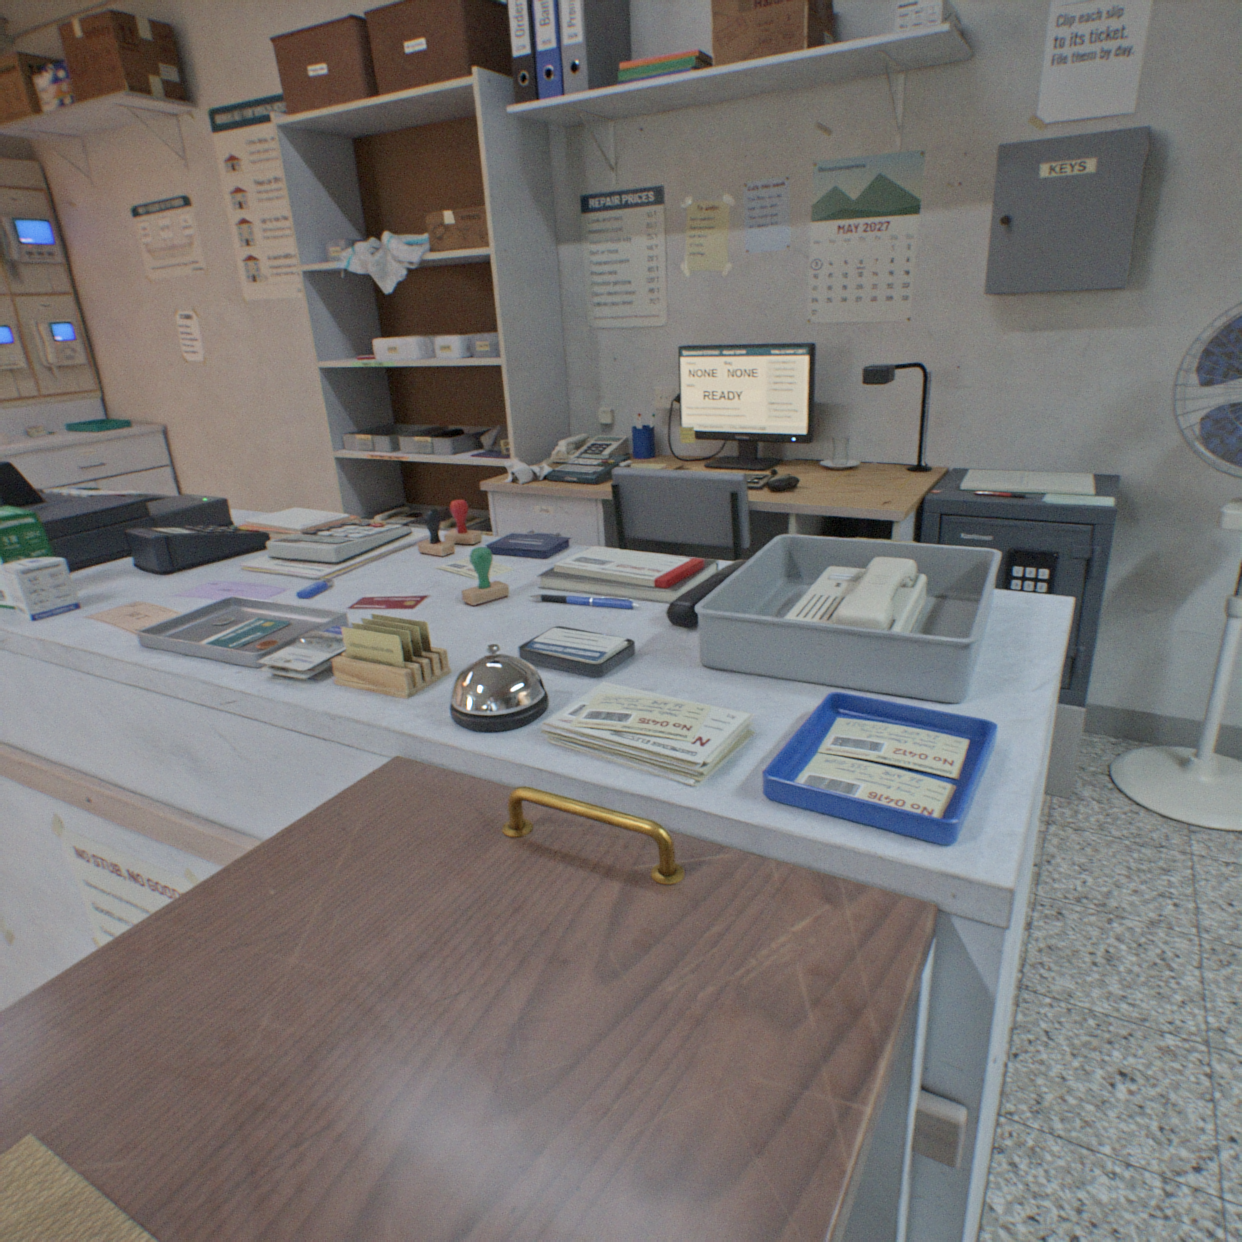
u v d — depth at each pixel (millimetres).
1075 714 2092
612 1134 378
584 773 631
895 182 2257
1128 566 2300
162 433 4131
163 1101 405
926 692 709
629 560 1057
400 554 1232
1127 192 1972
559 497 2467
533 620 945
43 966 1348
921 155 2207
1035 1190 1244
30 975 1394
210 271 3623
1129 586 2315
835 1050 414
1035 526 1996
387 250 2726
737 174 2447
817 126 2304
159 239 3706
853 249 2363
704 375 2556
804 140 2331
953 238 2237
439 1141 379
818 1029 426
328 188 2976
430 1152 374
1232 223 1955
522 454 2786
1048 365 2230
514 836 593
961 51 2016
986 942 510
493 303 2981
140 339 4004
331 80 2634
